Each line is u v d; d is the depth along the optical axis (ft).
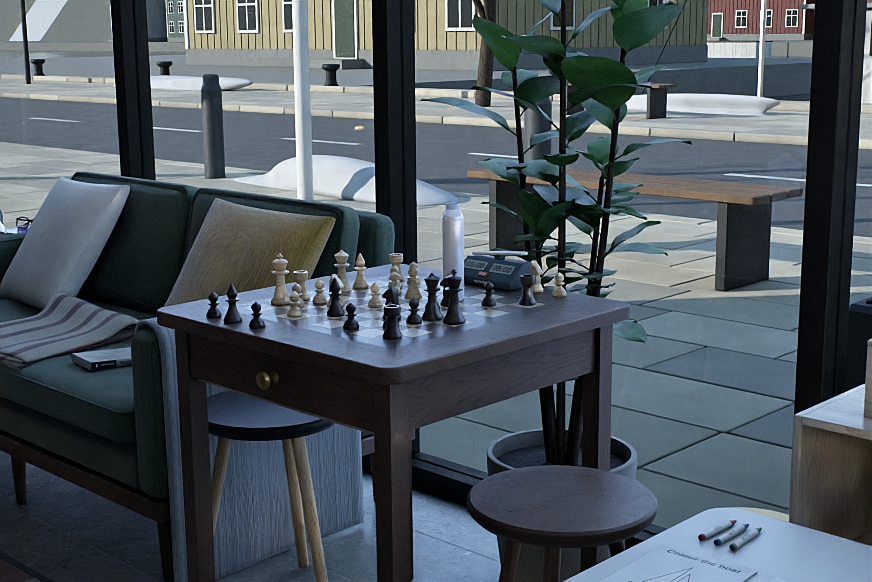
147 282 12.120
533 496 7.008
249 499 9.537
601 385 7.756
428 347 6.698
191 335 7.628
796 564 5.841
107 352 10.277
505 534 6.610
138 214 12.247
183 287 10.718
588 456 7.889
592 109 8.600
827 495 7.119
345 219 10.382
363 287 8.227
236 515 9.466
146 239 12.138
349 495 10.297
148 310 12.980
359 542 10.117
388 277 8.604
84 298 12.875
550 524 6.601
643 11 7.896
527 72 9.197
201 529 7.922
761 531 6.227
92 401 9.427
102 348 10.737
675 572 5.738
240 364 7.322
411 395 6.596
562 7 8.439
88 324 11.159
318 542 8.589
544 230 8.701
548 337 7.145
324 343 6.806
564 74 8.274
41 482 11.541
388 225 10.698
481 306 7.674
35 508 10.910
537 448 9.549
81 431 9.805
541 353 7.338
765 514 8.186
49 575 9.557
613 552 7.123
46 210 12.744
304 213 10.654
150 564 9.737
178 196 11.924
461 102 9.078
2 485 11.474
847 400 7.034
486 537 10.191
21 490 10.956
